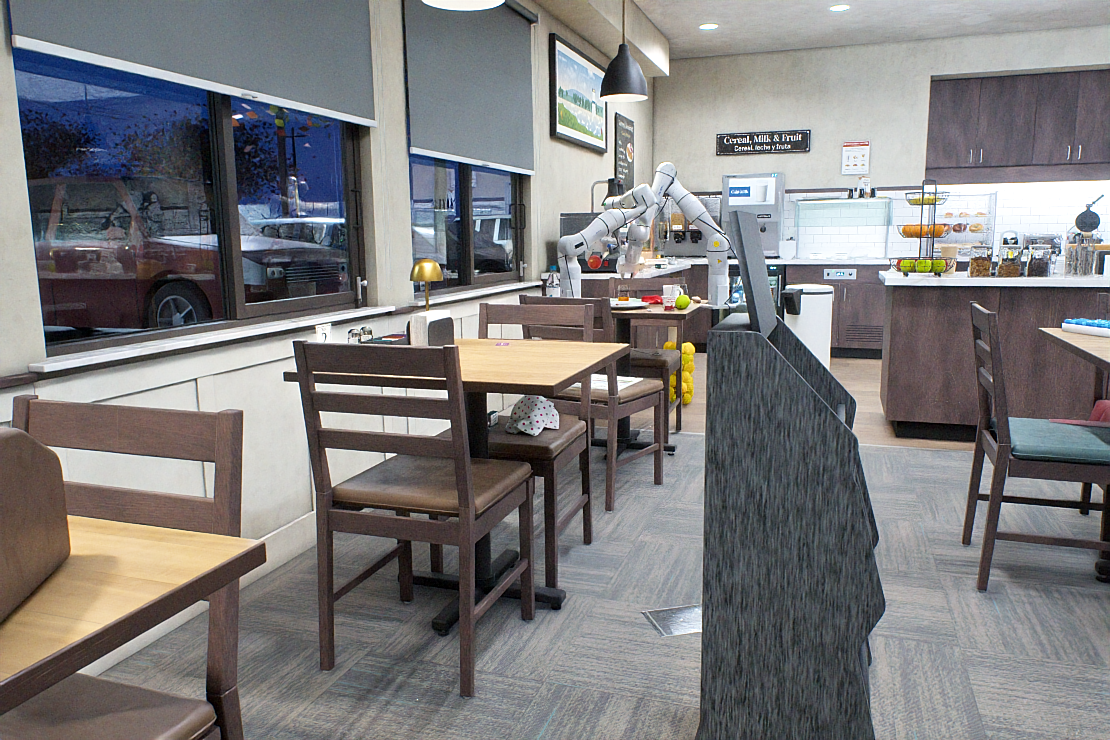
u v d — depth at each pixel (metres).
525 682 2.044
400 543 2.451
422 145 3.600
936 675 2.054
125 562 0.900
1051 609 2.403
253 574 2.656
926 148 7.293
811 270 7.121
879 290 6.969
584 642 2.241
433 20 3.656
